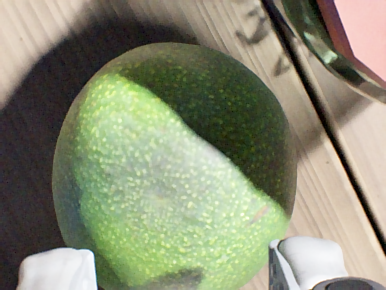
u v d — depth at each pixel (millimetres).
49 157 246
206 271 176
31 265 136
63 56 238
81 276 133
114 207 169
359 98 240
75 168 176
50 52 237
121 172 167
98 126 170
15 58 238
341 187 248
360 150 244
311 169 247
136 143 165
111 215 171
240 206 168
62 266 134
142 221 169
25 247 254
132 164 165
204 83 170
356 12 123
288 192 181
